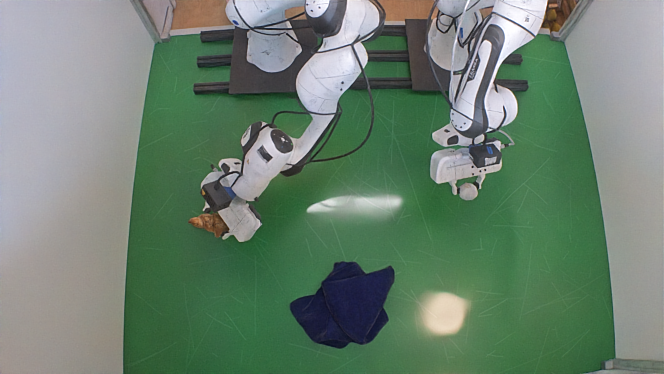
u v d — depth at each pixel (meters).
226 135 1.449
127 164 1.356
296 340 1.258
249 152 1.095
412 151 1.428
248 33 1.456
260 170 1.071
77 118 1.045
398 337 1.259
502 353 1.237
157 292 1.299
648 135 1.092
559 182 1.394
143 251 1.336
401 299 1.292
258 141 1.085
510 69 1.521
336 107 1.089
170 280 1.310
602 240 1.333
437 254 1.330
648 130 1.090
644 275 1.107
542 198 1.379
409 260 1.326
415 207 1.374
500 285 1.299
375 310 1.239
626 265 1.206
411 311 1.281
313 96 1.018
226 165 1.127
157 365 1.232
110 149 1.237
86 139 1.095
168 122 1.466
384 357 1.242
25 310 0.792
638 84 1.120
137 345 1.249
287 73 1.474
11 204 0.773
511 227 1.352
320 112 1.061
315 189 1.393
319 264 1.324
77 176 1.048
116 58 1.257
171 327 1.267
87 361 1.023
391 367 1.233
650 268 1.079
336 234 1.351
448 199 1.380
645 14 1.039
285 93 1.492
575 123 1.459
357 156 1.424
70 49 0.990
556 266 1.312
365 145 1.435
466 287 1.299
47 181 0.910
